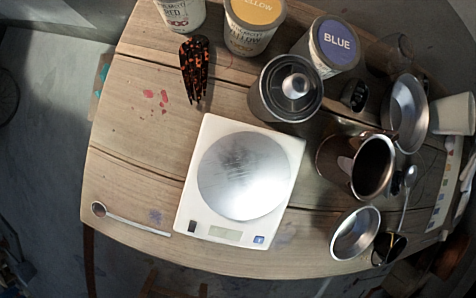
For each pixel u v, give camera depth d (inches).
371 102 12.68
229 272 10.92
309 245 11.19
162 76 12.92
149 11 13.60
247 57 13.08
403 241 8.34
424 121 10.28
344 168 8.27
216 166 10.50
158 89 12.80
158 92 12.77
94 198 11.67
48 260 36.90
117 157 12.48
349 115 12.56
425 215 10.81
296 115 7.91
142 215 11.59
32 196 41.20
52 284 34.04
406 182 11.43
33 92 46.25
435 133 11.54
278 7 9.10
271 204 10.17
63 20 34.11
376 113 12.56
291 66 8.11
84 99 45.97
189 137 12.39
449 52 9.05
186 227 10.22
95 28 36.28
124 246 40.36
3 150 43.03
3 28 48.33
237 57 13.08
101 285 37.03
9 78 47.06
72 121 45.12
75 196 42.12
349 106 11.64
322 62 9.02
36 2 24.59
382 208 11.41
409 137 11.20
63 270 36.77
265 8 9.09
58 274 35.98
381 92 12.79
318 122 12.51
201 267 11.00
